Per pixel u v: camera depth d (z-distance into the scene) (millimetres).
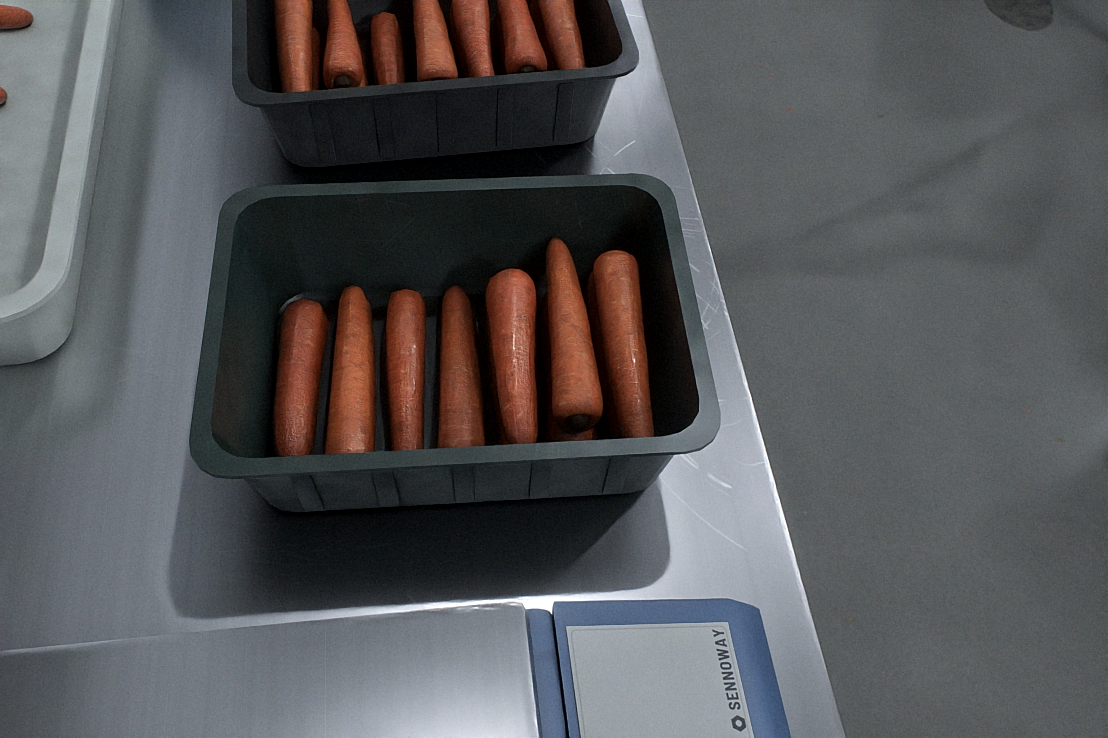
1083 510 1488
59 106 566
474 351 465
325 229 473
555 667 349
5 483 438
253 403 440
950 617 1387
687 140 1902
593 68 517
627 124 580
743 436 465
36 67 584
